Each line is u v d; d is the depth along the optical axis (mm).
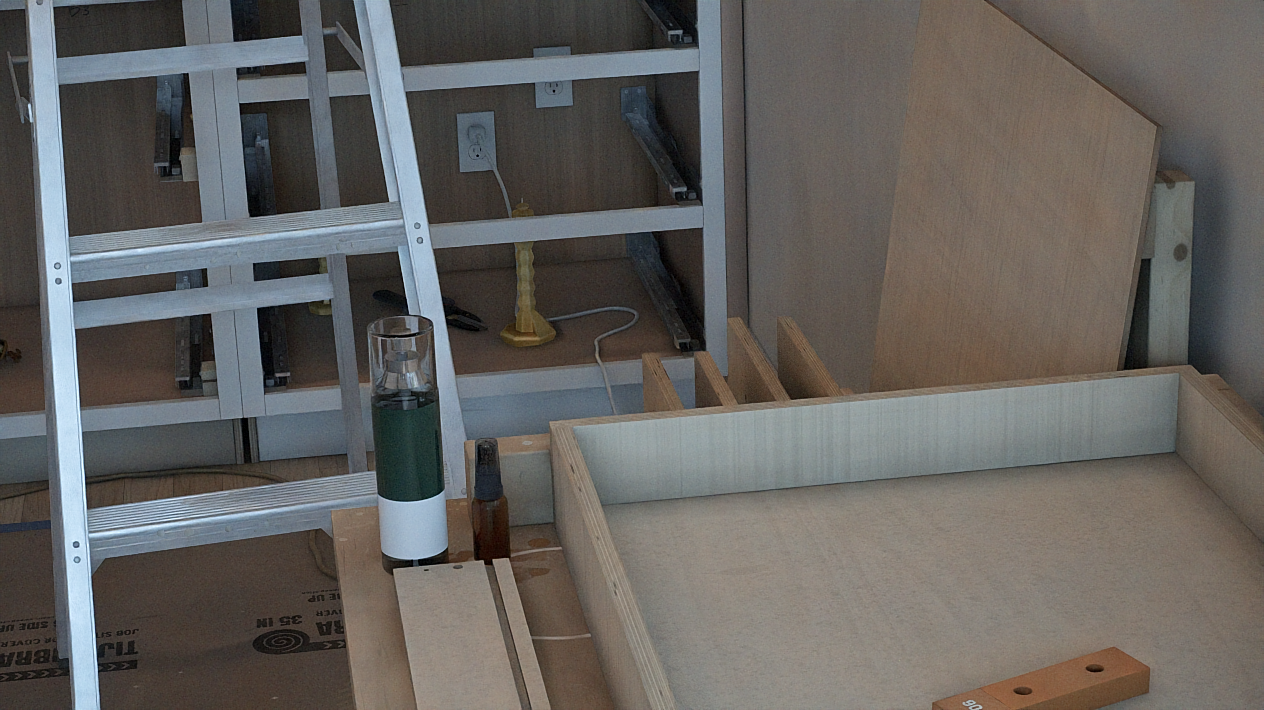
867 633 1859
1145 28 2411
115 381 4508
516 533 2091
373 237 2990
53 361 2892
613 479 2084
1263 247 2172
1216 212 2272
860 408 2097
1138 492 2081
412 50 4870
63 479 2894
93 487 4457
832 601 1911
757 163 4322
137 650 3859
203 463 4523
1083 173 2338
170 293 3614
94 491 4440
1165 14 2355
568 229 4406
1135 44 2441
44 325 3541
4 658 3848
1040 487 2097
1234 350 2257
